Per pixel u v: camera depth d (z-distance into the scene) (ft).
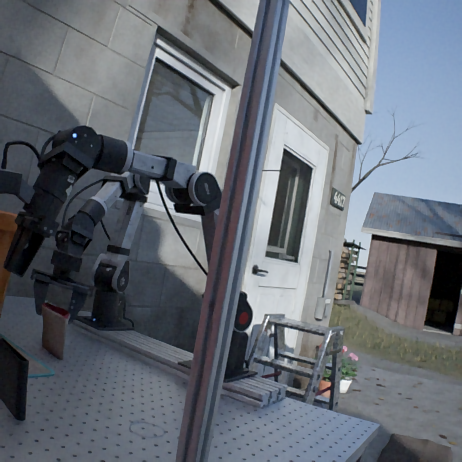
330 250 12.215
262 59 1.087
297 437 2.192
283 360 8.748
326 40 10.535
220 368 1.062
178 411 2.309
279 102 9.069
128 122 5.773
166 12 6.030
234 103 7.849
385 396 12.190
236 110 7.825
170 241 6.776
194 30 6.601
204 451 1.046
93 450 1.603
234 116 7.817
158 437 1.900
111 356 3.130
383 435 8.767
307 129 10.309
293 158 10.957
